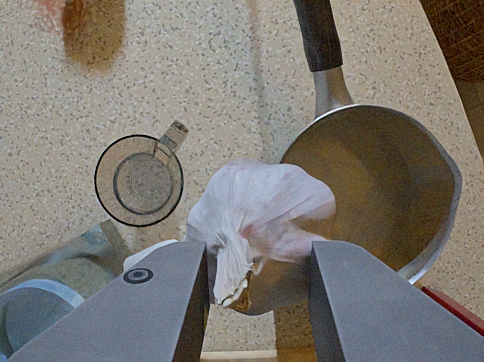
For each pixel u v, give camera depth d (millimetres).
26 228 329
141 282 99
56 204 327
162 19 312
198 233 130
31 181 325
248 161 138
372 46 313
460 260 331
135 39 314
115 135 321
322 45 247
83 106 319
